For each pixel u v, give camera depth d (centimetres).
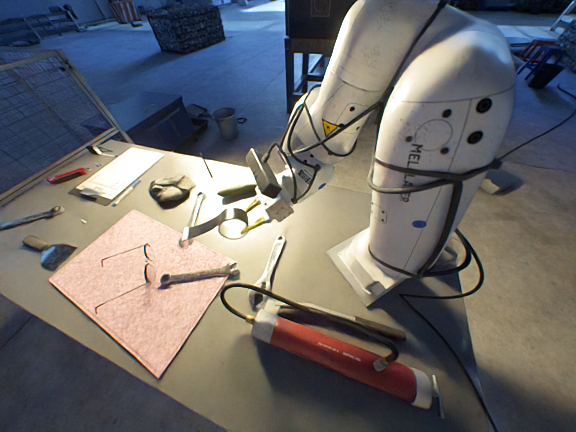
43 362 109.1
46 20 875.9
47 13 803.4
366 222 60.9
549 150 211.7
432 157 13.1
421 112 12.2
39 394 100.4
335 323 44.0
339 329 43.3
